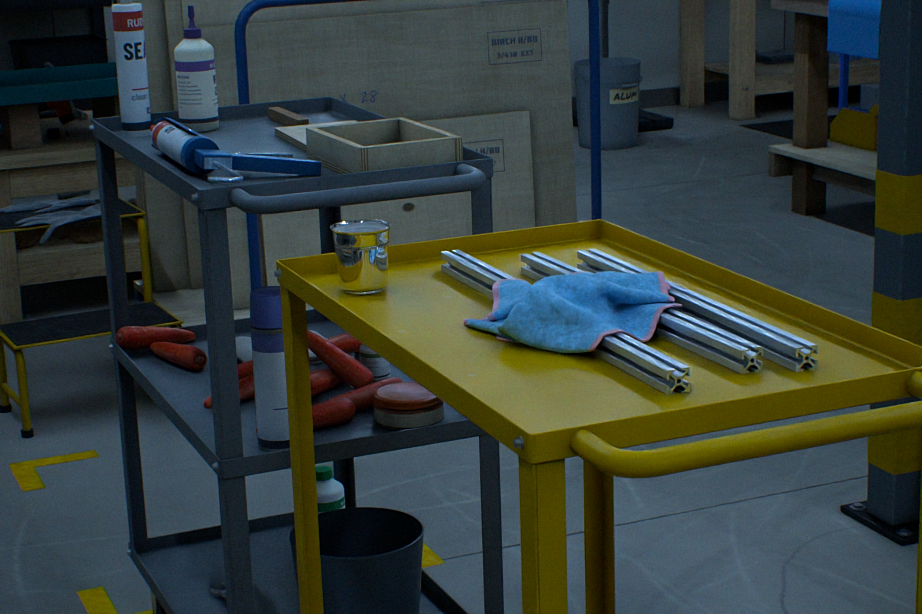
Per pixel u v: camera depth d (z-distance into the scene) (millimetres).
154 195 4753
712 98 9046
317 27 4559
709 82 9023
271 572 3147
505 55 4772
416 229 4735
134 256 5436
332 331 3219
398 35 4647
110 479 4015
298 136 2868
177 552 3249
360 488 3909
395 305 2117
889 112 3385
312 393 2818
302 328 2283
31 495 3934
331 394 2860
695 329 1883
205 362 3005
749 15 8349
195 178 2613
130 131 2989
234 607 2564
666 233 6211
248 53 4501
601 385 1791
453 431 2632
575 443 1586
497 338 1962
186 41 2989
